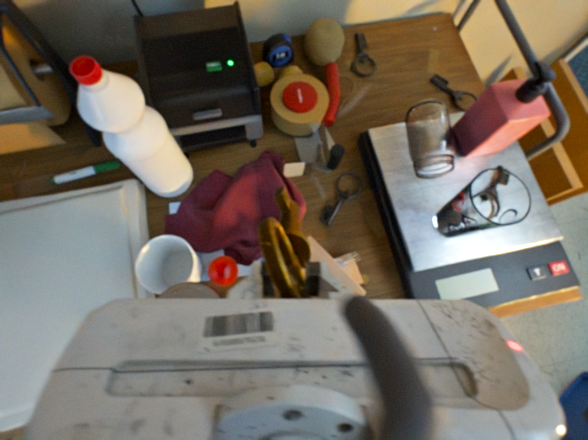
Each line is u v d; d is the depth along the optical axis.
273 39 0.693
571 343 1.454
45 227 0.594
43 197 0.612
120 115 0.404
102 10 0.636
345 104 0.727
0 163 0.662
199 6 0.672
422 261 0.567
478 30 0.921
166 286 0.579
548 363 1.427
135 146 0.466
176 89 0.540
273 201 0.626
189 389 0.120
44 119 0.574
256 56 0.759
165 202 0.648
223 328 0.142
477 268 0.585
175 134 0.606
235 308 0.154
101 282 0.568
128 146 0.464
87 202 0.610
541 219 0.597
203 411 0.109
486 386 0.118
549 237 0.587
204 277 0.607
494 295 0.572
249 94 0.566
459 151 0.633
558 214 1.633
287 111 0.646
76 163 0.667
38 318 0.548
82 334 0.139
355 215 0.652
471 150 0.605
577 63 1.915
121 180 0.659
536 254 0.596
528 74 1.204
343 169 0.681
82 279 0.569
